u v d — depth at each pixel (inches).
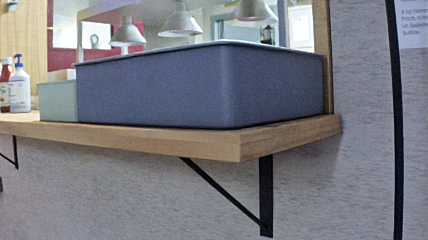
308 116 23.05
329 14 25.58
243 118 17.62
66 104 26.57
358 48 24.37
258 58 18.56
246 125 17.89
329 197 26.36
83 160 45.93
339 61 25.30
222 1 54.85
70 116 26.34
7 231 67.04
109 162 42.40
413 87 22.25
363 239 24.82
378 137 23.92
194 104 18.07
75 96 25.95
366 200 24.62
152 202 38.22
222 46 16.87
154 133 19.04
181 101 18.58
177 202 35.95
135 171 39.55
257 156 16.94
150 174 38.08
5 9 61.68
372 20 23.59
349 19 24.59
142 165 38.76
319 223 26.93
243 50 17.58
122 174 41.02
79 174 46.82
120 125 22.04
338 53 25.30
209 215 33.54
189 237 35.30
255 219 28.18
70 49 88.26
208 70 17.41
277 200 29.09
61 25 151.13
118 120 21.83
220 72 17.00
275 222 29.31
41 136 27.10
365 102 24.35
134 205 40.13
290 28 186.43
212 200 33.20
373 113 24.04
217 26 218.30
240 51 17.40
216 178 32.76
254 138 16.73
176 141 18.11
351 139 25.12
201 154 17.19
